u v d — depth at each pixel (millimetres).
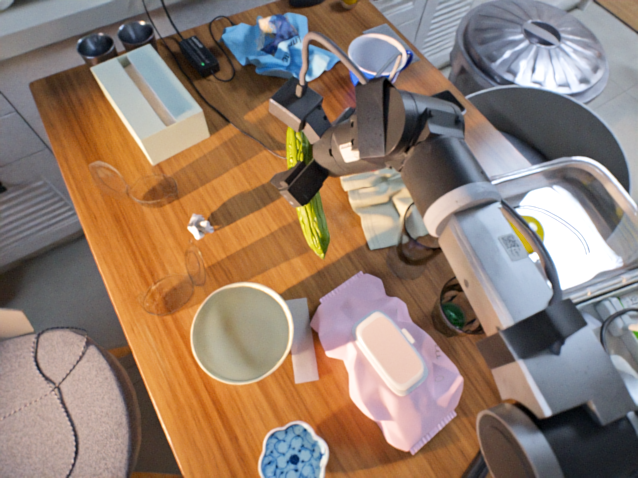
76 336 849
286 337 600
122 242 693
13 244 1258
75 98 830
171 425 572
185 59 899
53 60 890
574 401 219
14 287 1379
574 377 226
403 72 923
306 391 604
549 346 235
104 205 722
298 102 418
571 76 1185
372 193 743
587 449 216
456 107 346
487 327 266
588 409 223
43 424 768
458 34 1289
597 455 215
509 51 1205
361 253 712
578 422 224
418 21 1521
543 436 219
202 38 933
